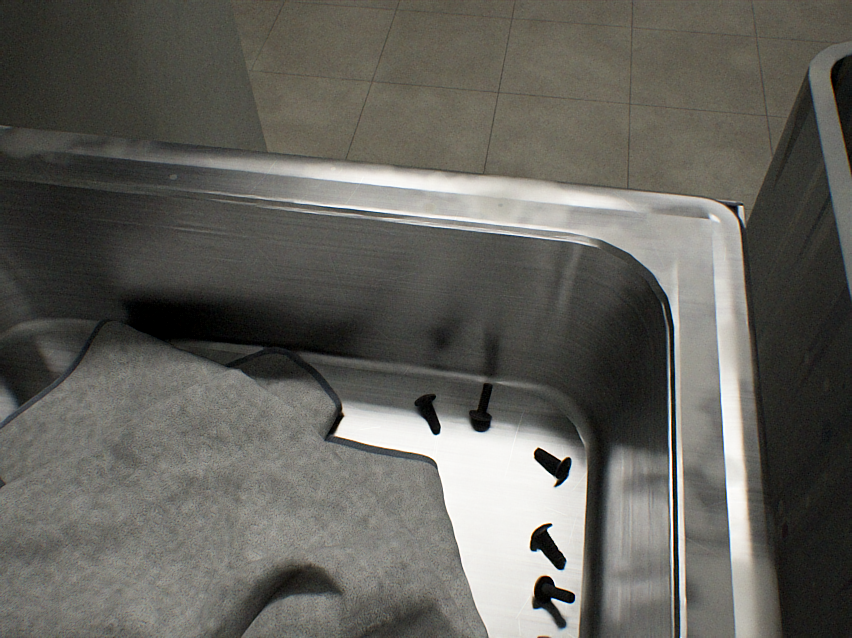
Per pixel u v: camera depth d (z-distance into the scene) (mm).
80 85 743
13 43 644
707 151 1659
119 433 438
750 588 280
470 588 395
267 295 460
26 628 382
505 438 456
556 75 1827
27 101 670
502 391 475
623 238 384
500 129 1718
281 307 466
